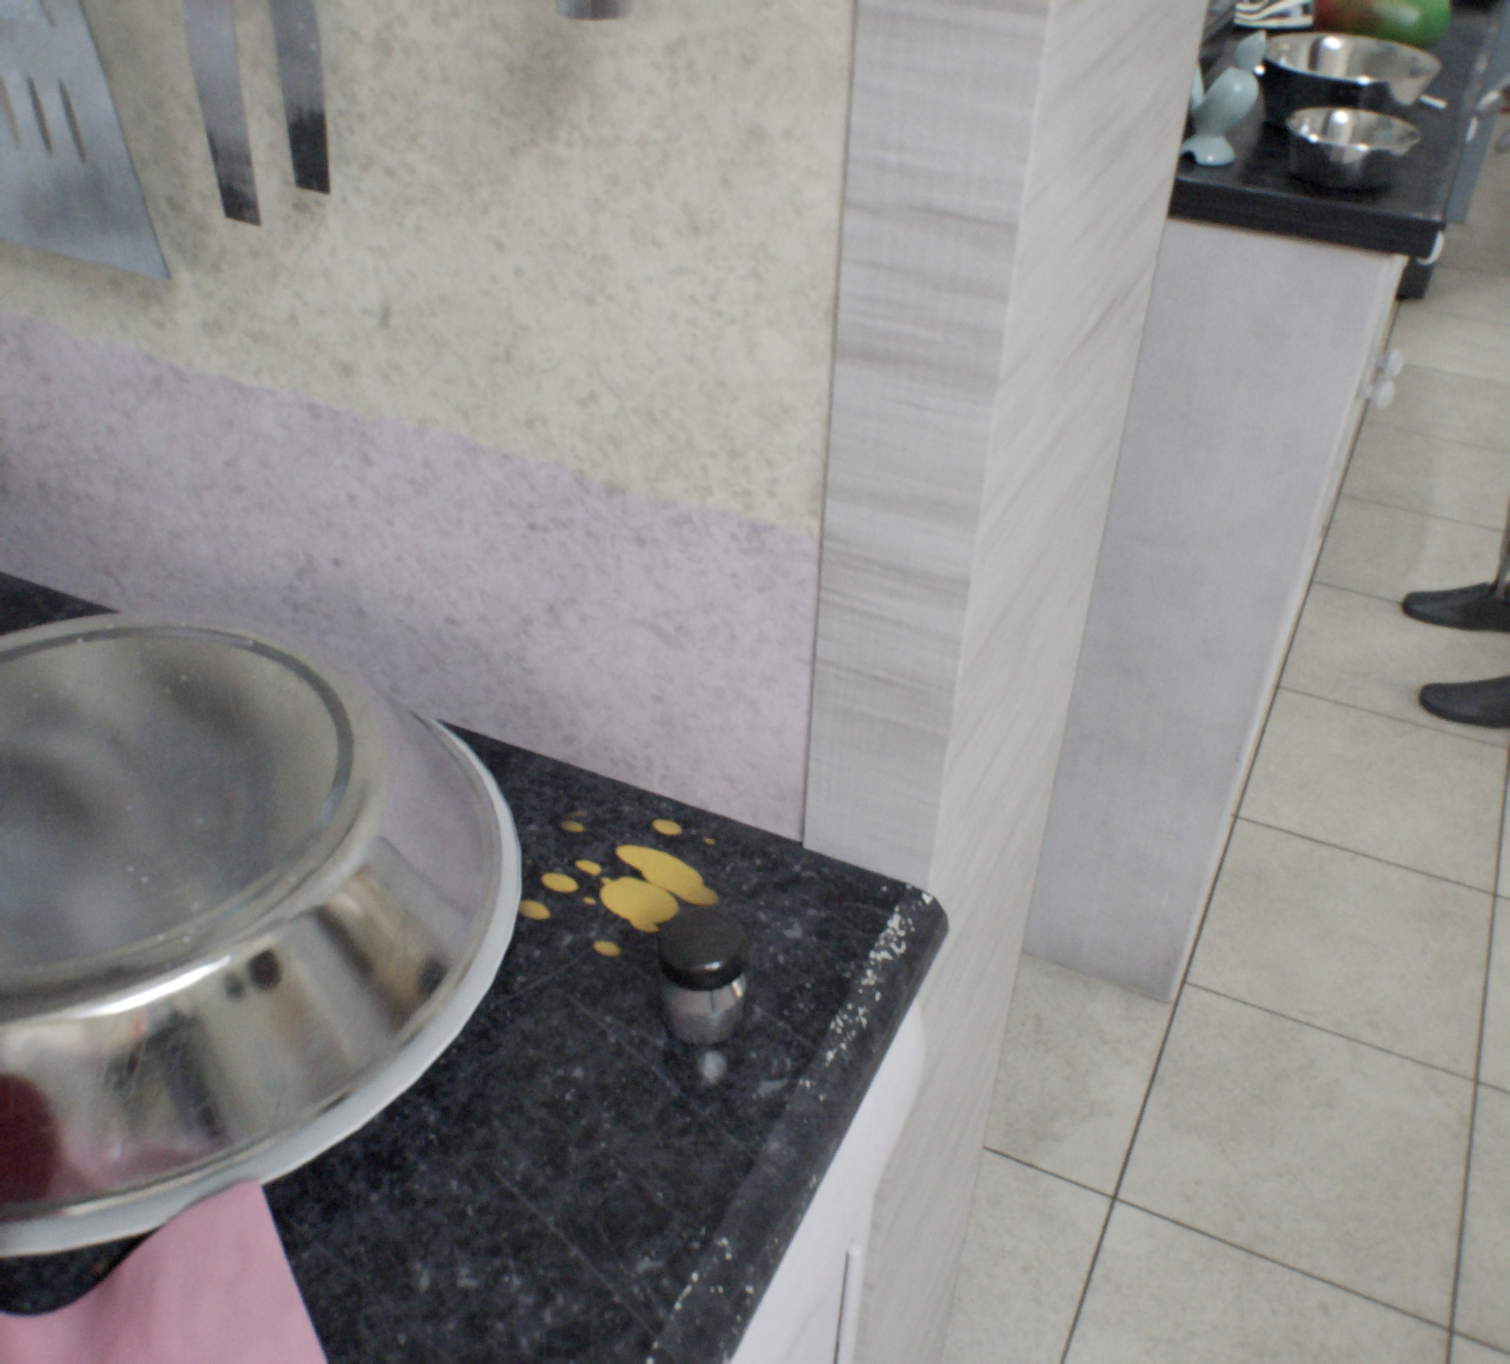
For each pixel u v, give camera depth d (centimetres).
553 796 50.7
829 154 35.8
